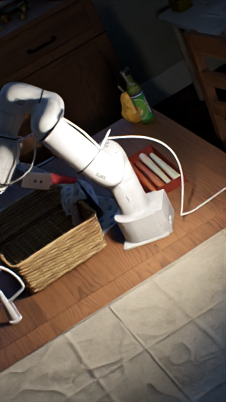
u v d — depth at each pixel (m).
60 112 2.527
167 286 2.472
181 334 2.284
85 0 4.735
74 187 2.844
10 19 4.816
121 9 5.318
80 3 4.731
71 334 2.483
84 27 4.781
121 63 4.887
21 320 2.662
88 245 2.755
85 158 2.515
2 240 3.034
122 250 2.738
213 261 2.469
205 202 2.750
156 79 5.487
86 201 2.921
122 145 3.311
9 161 2.588
